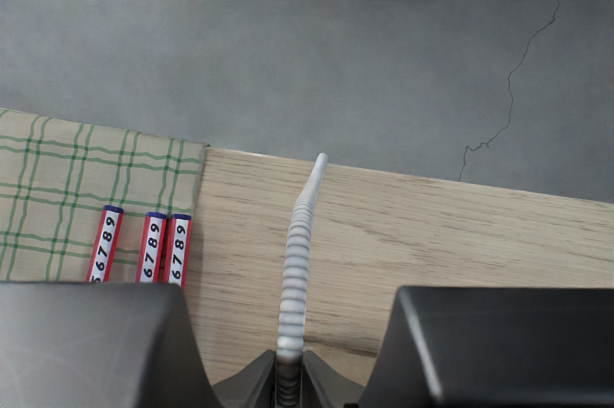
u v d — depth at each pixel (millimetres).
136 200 367
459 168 1278
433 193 376
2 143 371
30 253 358
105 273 347
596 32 1358
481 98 1314
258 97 1295
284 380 135
